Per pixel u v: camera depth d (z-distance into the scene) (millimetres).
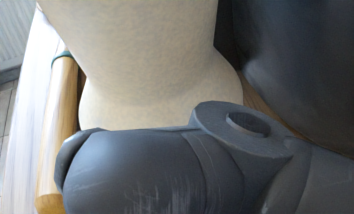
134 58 96
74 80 235
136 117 115
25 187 196
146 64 99
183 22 92
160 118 115
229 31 180
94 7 81
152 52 95
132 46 92
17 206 188
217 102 51
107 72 103
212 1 97
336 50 115
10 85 1731
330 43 115
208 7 96
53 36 311
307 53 127
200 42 104
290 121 166
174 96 113
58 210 163
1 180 1300
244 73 195
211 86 120
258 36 153
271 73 156
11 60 1590
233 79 133
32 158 212
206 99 119
